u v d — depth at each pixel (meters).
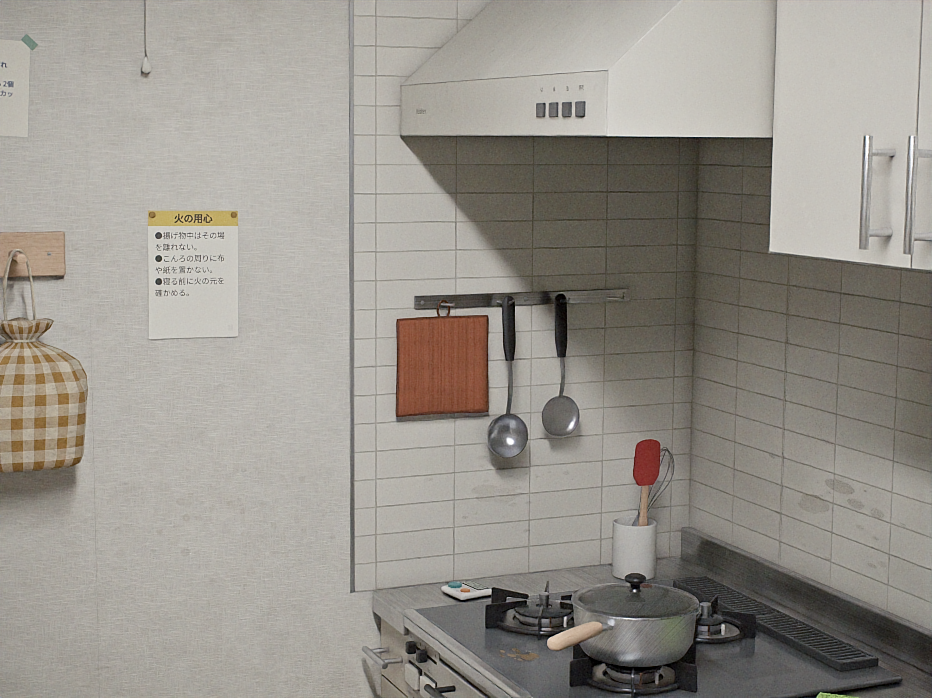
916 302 2.440
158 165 2.603
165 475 2.670
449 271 2.827
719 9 2.110
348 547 2.816
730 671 2.391
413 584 2.873
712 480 3.001
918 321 2.438
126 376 2.624
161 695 2.713
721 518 2.977
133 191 2.592
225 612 2.740
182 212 2.627
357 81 2.718
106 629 2.662
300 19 2.667
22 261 2.431
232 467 2.714
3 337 2.539
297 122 2.687
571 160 2.895
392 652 2.795
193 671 2.730
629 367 2.995
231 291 2.674
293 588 2.784
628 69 2.068
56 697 2.642
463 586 2.827
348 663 2.843
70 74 2.531
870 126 1.969
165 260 2.625
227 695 2.760
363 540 2.824
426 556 2.876
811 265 2.684
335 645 2.829
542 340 2.916
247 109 2.650
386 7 2.722
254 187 2.671
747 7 2.126
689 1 2.091
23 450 2.463
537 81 2.248
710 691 2.304
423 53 2.759
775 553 2.819
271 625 2.776
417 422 2.838
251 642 2.766
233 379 2.696
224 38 2.621
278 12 2.651
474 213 2.833
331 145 2.715
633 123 2.080
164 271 2.627
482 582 2.897
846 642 2.487
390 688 2.812
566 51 2.245
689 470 3.074
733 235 2.898
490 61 2.471
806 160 2.094
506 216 2.858
